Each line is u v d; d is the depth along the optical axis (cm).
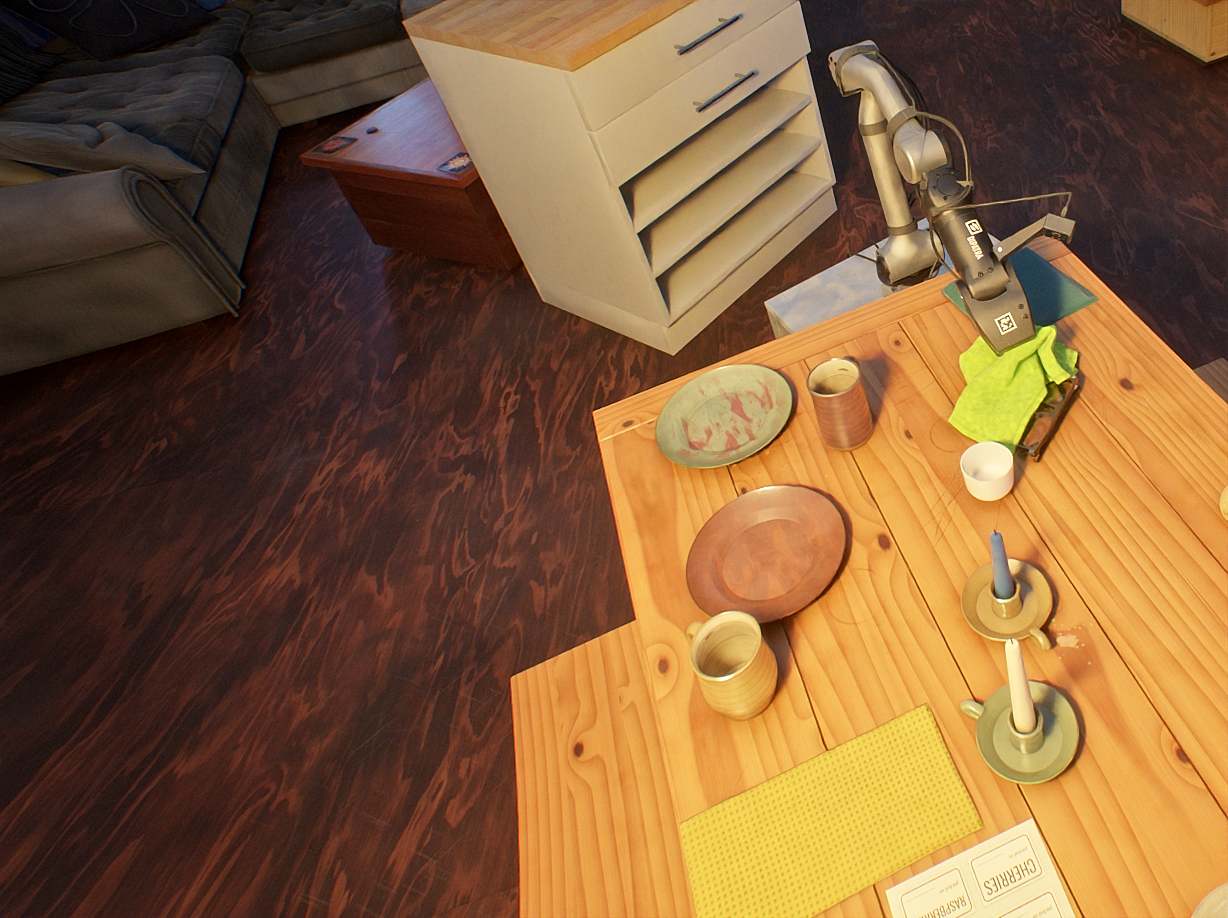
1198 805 92.6
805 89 289.1
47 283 288.4
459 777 185.1
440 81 253.5
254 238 359.6
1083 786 95.2
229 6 441.8
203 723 204.8
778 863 93.6
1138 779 95.0
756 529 124.6
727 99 257.9
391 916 170.0
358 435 265.1
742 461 135.0
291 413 276.8
